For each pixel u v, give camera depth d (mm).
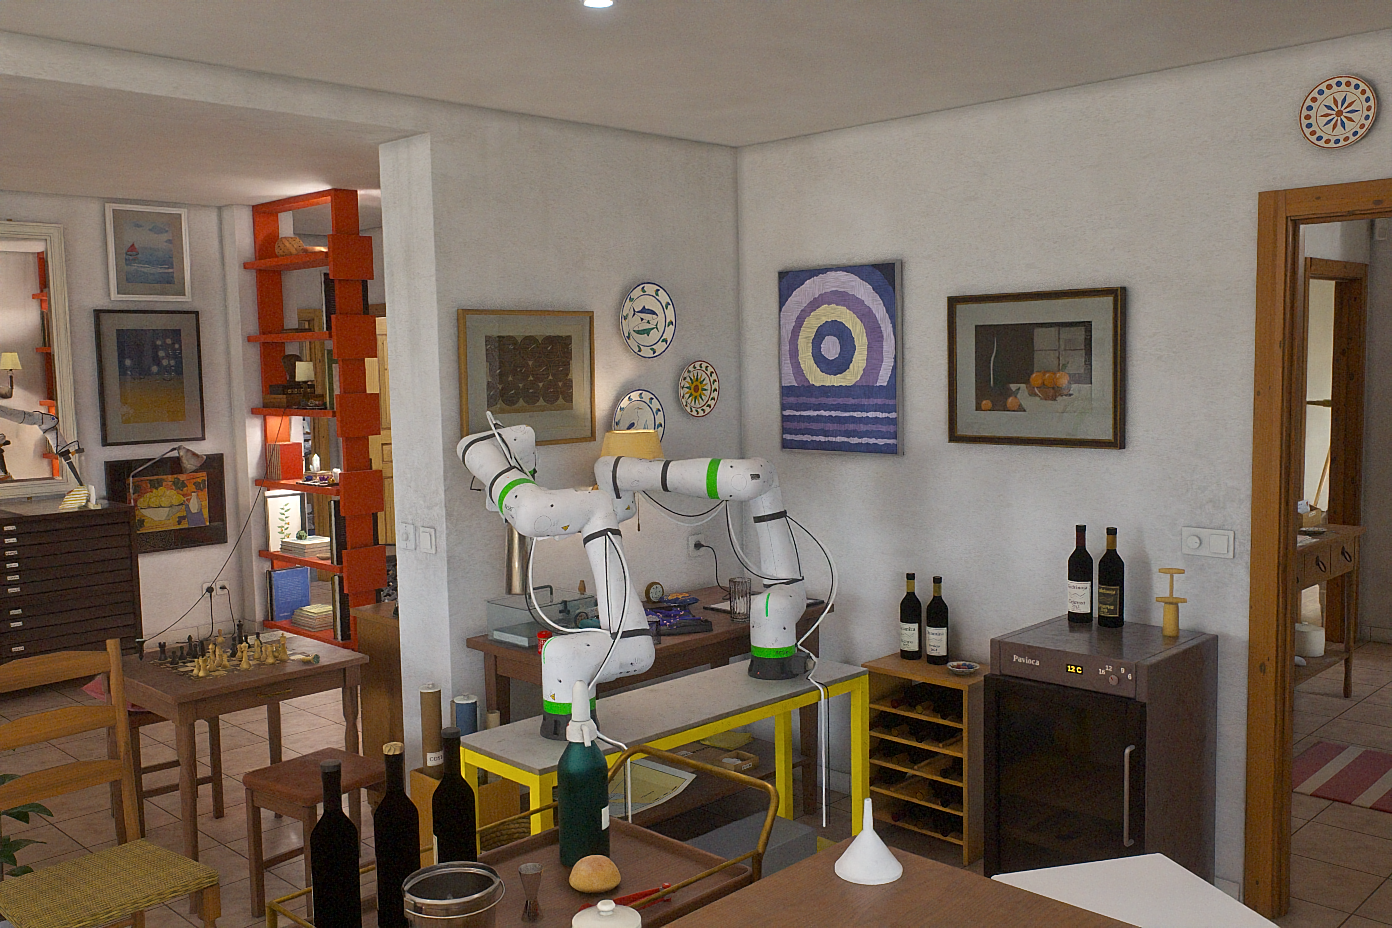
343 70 3465
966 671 4091
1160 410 3762
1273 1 2969
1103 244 3848
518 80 3627
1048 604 4079
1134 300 3793
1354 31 3274
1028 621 4136
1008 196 4064
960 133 4172
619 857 2365
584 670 3130
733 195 4875
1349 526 5854
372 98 3728
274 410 7442
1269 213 3481
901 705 4154
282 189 6926
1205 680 3576
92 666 3178
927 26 3120
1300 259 3498
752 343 4903
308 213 8049
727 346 4893
